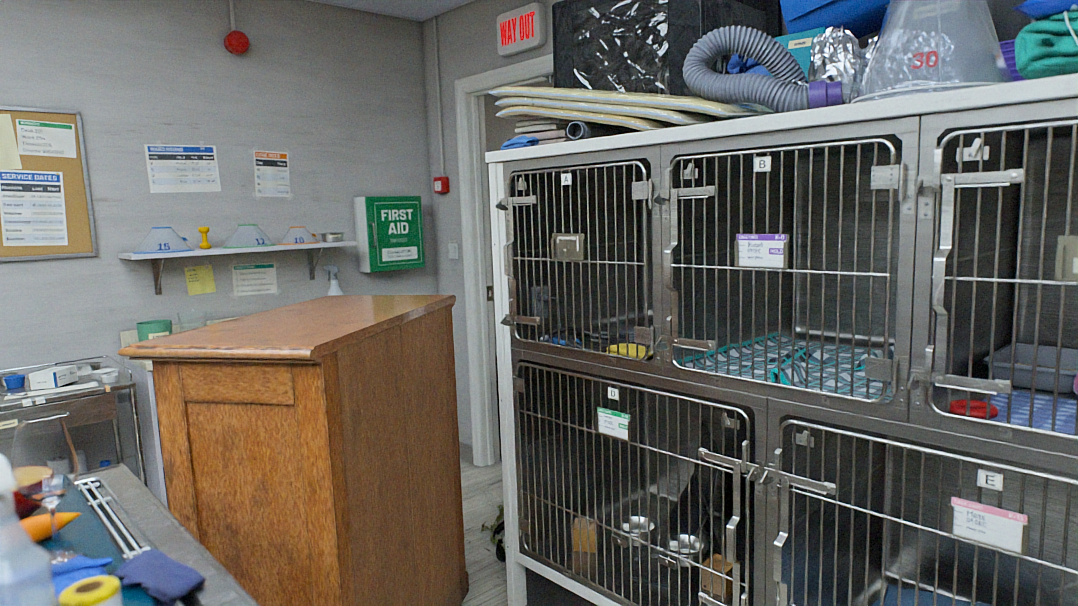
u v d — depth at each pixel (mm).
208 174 3207
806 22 1895
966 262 1579
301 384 1565
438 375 2235
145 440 2912
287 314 2026
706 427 2512
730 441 2604
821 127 1499
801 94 1559
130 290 3030
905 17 1401
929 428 1412
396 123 3853
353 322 1834
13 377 2642
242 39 3179
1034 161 1808
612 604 2160
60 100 2806
